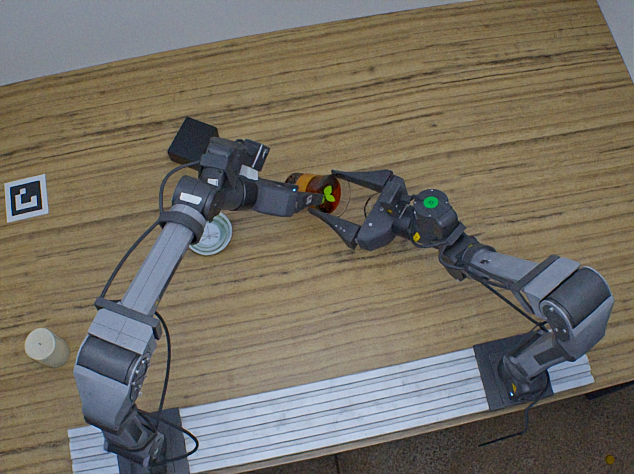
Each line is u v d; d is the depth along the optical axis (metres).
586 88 1.594
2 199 1.479
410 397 1.315
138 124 1.543
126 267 1.433
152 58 1.601
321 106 1.564
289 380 1.362
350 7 1.605
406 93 1.578
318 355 1.379
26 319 1.392
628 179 1.518
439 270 1.441
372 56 1.610
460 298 1.422
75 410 1.333
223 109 1.558
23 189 1.487
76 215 1.469
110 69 1.590
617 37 1.627
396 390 1.319
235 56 1.605
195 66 1.595
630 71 1.604
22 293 1.410
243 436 1.286
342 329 1.397
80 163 1.510
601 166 1.527
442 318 1.408
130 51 1.578
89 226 1.461
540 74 1.604
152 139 1.531
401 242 1.460
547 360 1.094
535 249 1.459
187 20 1.524
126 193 1.487
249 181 1.161
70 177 1.498
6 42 1.441
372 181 1.309
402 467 2.044
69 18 1.424
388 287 1.428
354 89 1.580
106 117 1.548
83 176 1.499
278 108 1.560
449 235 1.171
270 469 2.037
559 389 1.322
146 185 1.494
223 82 1.581
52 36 1.463
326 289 1.424
